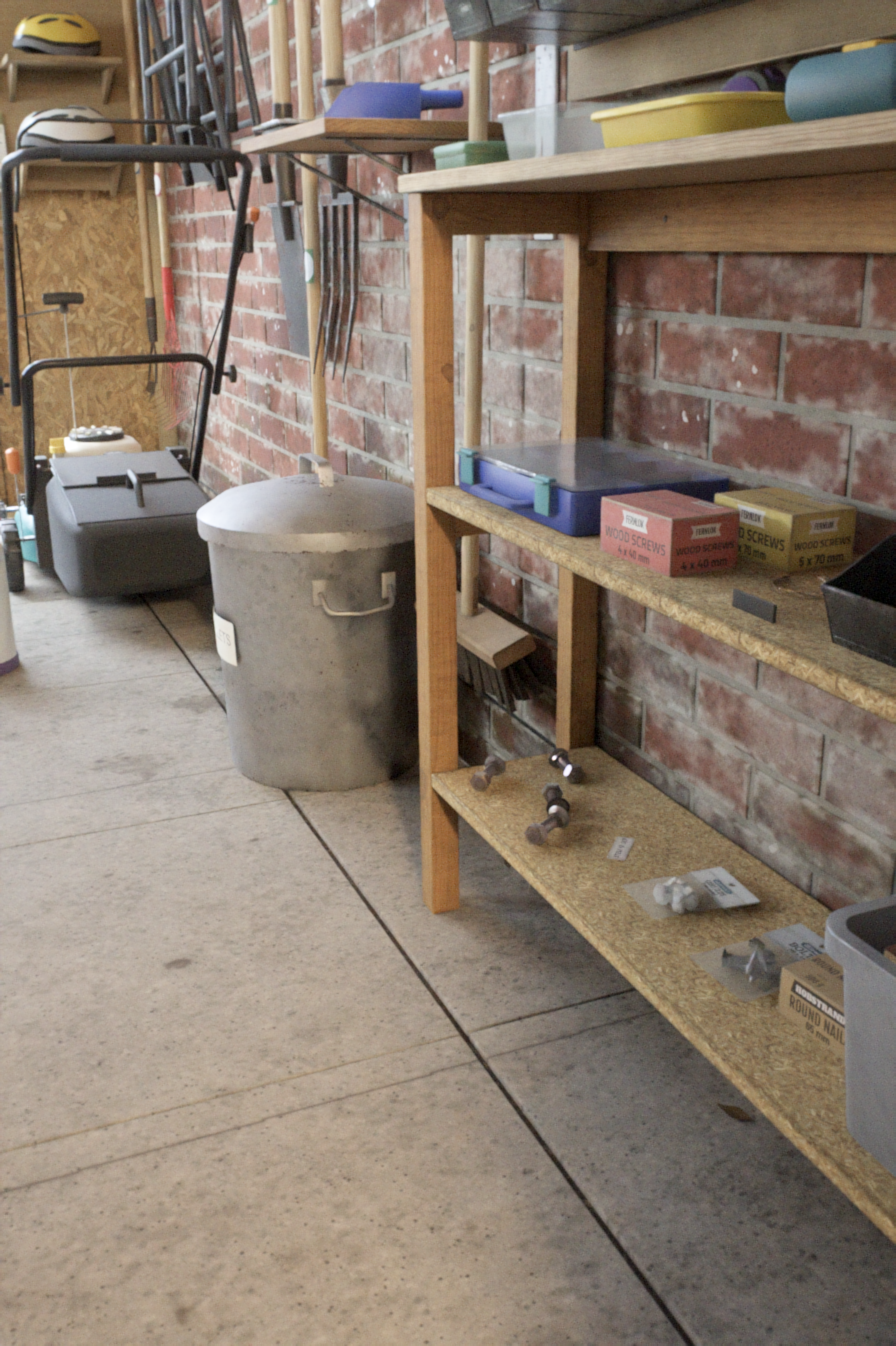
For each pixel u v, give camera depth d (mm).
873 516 1143
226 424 3425
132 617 3005
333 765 2025
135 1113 1296
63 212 3824
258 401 3084
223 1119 1285
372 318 2270
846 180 1070
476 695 2055
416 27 1925
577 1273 1089
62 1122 1284
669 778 1535
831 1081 1011
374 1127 1271
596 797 1528
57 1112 1299
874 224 1046
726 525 1095
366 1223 1147
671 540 1075
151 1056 1386
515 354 1765
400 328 2151
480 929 1631
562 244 1606
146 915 1677
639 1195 1176
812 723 1268
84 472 3072
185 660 2692
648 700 1559
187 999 1490
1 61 3572
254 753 2056
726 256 1292
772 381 1250
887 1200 886
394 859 1818
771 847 1358
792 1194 1175
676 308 1387
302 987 1511
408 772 2114
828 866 1270
